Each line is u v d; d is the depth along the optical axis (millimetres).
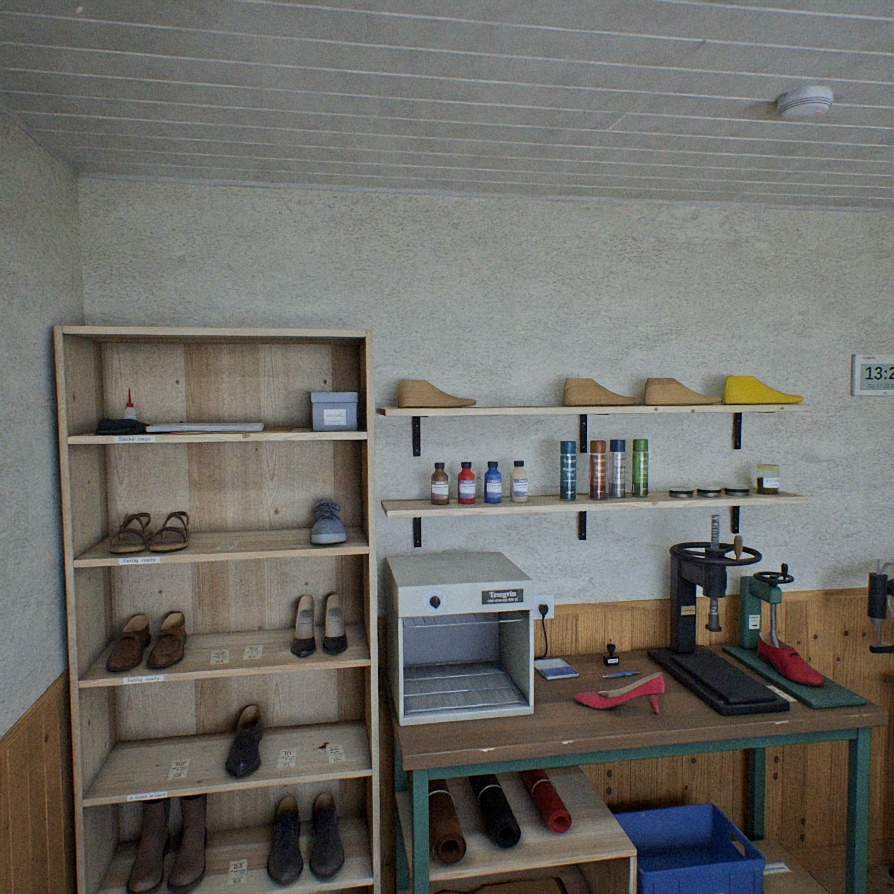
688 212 2466
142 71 1452
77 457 1913
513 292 2378
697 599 2572
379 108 1638
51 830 1835
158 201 2164
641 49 1369
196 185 2180
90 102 1605
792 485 2614
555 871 2452
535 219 2373
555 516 2461
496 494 2245
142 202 2156
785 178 2205
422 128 1761
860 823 2093
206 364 2195
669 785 2613
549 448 2439
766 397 2396
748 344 2542
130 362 2157
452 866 1967
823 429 2619
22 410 1694
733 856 2341
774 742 2029
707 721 1984
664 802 2615
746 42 1348
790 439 2598
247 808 2318
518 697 2075
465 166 2056
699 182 2235
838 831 2754
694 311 2496
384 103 1610
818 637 2678
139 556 1901
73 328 1826
